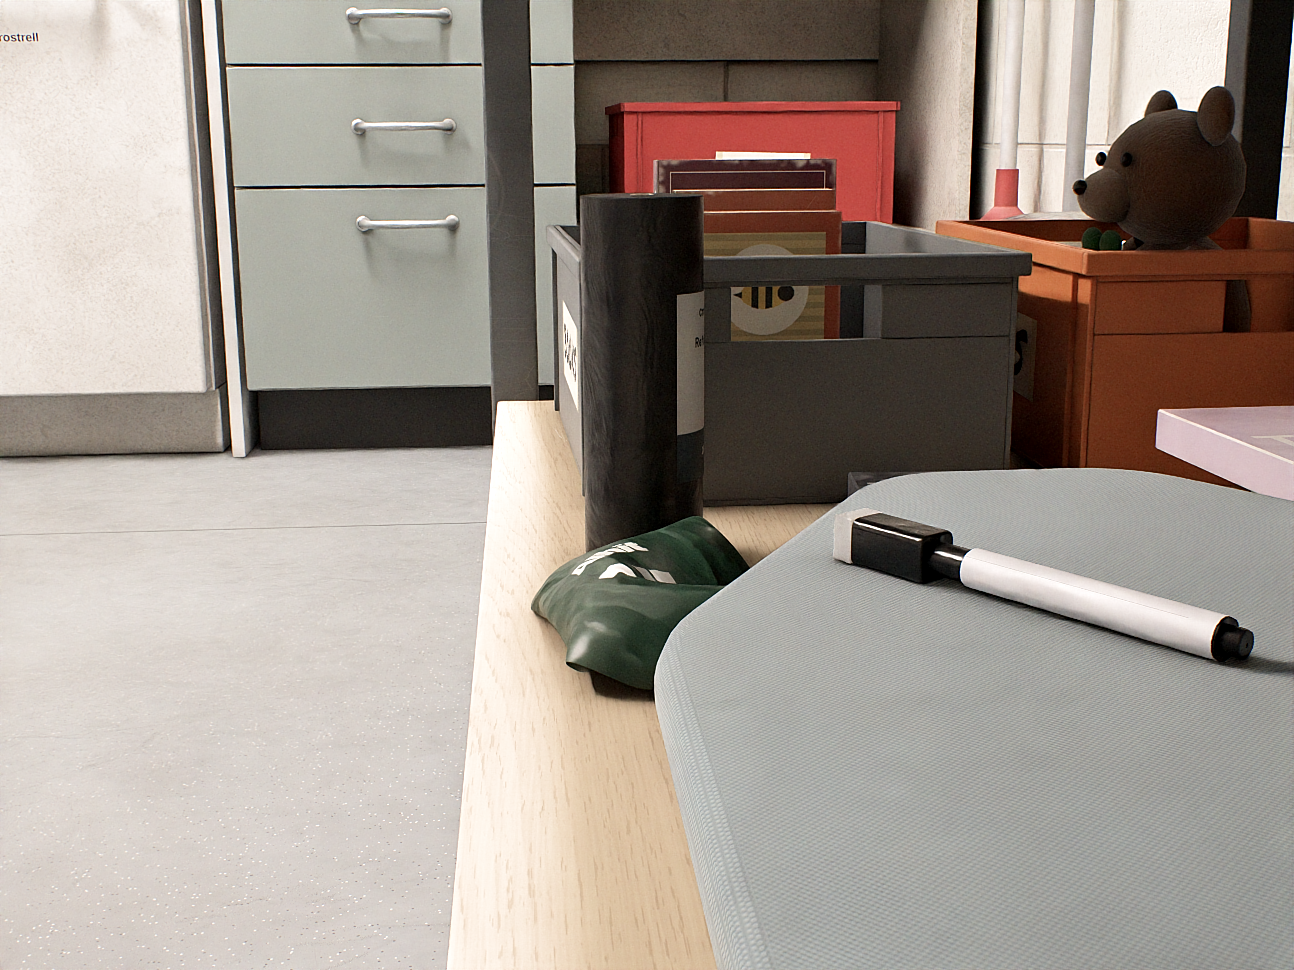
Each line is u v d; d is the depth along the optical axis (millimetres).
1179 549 458
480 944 421
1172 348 920
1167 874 258
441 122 2154
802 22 2722
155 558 1734
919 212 2494
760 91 2775
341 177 2189
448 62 2166
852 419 914
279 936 910
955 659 364
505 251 1262
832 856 266
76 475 2167
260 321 2225
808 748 313
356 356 2248
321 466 2216
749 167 1078
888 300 900
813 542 470
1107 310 912
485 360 2265
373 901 951
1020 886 254
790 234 1011
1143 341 918
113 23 2093
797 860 264
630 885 453
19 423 2286
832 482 921
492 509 913
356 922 926
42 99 2107
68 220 2146
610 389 754
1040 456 1008
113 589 1615
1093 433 929
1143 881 256
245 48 2139
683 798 305
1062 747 312
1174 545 462
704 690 346
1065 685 346
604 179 2787
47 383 2194
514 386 1288
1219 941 236
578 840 483
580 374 910
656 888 451
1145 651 368
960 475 560
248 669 1369
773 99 2780
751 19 2714
